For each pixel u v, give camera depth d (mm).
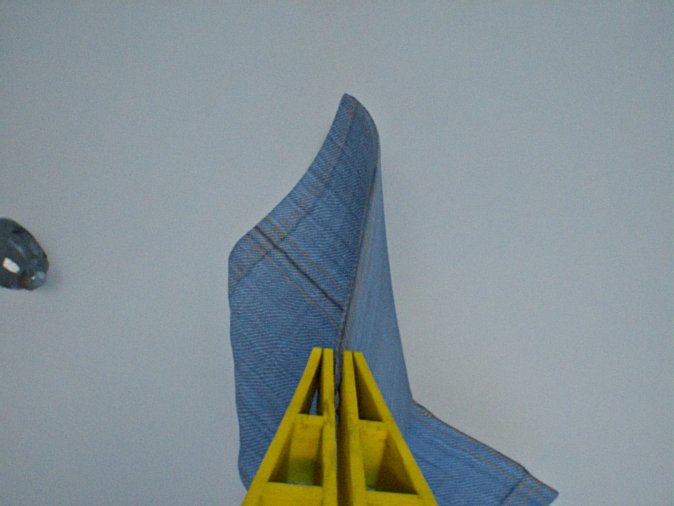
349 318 111
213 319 266
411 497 67
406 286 264
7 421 259
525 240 267
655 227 264
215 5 320
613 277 259
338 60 303
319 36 309
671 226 264
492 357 252
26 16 327
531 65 294
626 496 232
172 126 299
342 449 82
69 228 285
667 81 286
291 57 306
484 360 252
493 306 259
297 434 80
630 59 291
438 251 268
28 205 291
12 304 276
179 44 314
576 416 242
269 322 251
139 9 323
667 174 271
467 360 252
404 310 261
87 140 300
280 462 73
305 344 252
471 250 267
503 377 249
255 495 64
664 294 255
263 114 297
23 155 300
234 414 253
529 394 246
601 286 258
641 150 276
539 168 277
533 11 304
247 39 311
